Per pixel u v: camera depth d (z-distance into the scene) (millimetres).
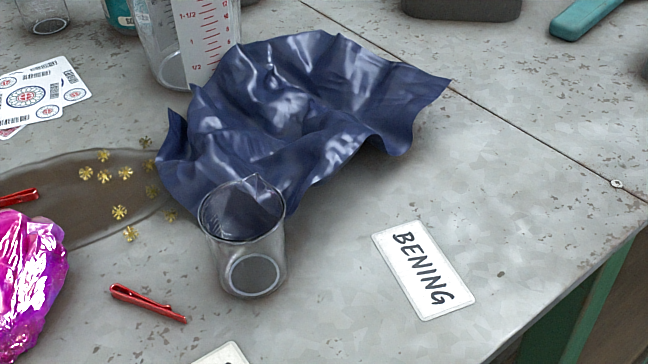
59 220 405
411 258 371
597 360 953
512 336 333
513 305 345
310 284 361
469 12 571
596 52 531
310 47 496
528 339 539
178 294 359
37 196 419
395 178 424
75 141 466
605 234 381
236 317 346
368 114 467
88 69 538
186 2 444
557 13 582
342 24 581
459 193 411
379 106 464
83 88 516
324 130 394
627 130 453
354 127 391
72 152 455
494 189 413
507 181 418
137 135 468
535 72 512
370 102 474
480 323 338
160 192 422
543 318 509
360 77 473
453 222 393
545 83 500
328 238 386
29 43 574
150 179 432
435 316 341
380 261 371
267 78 483
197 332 339
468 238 382
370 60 478
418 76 456
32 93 513
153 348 333
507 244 378
